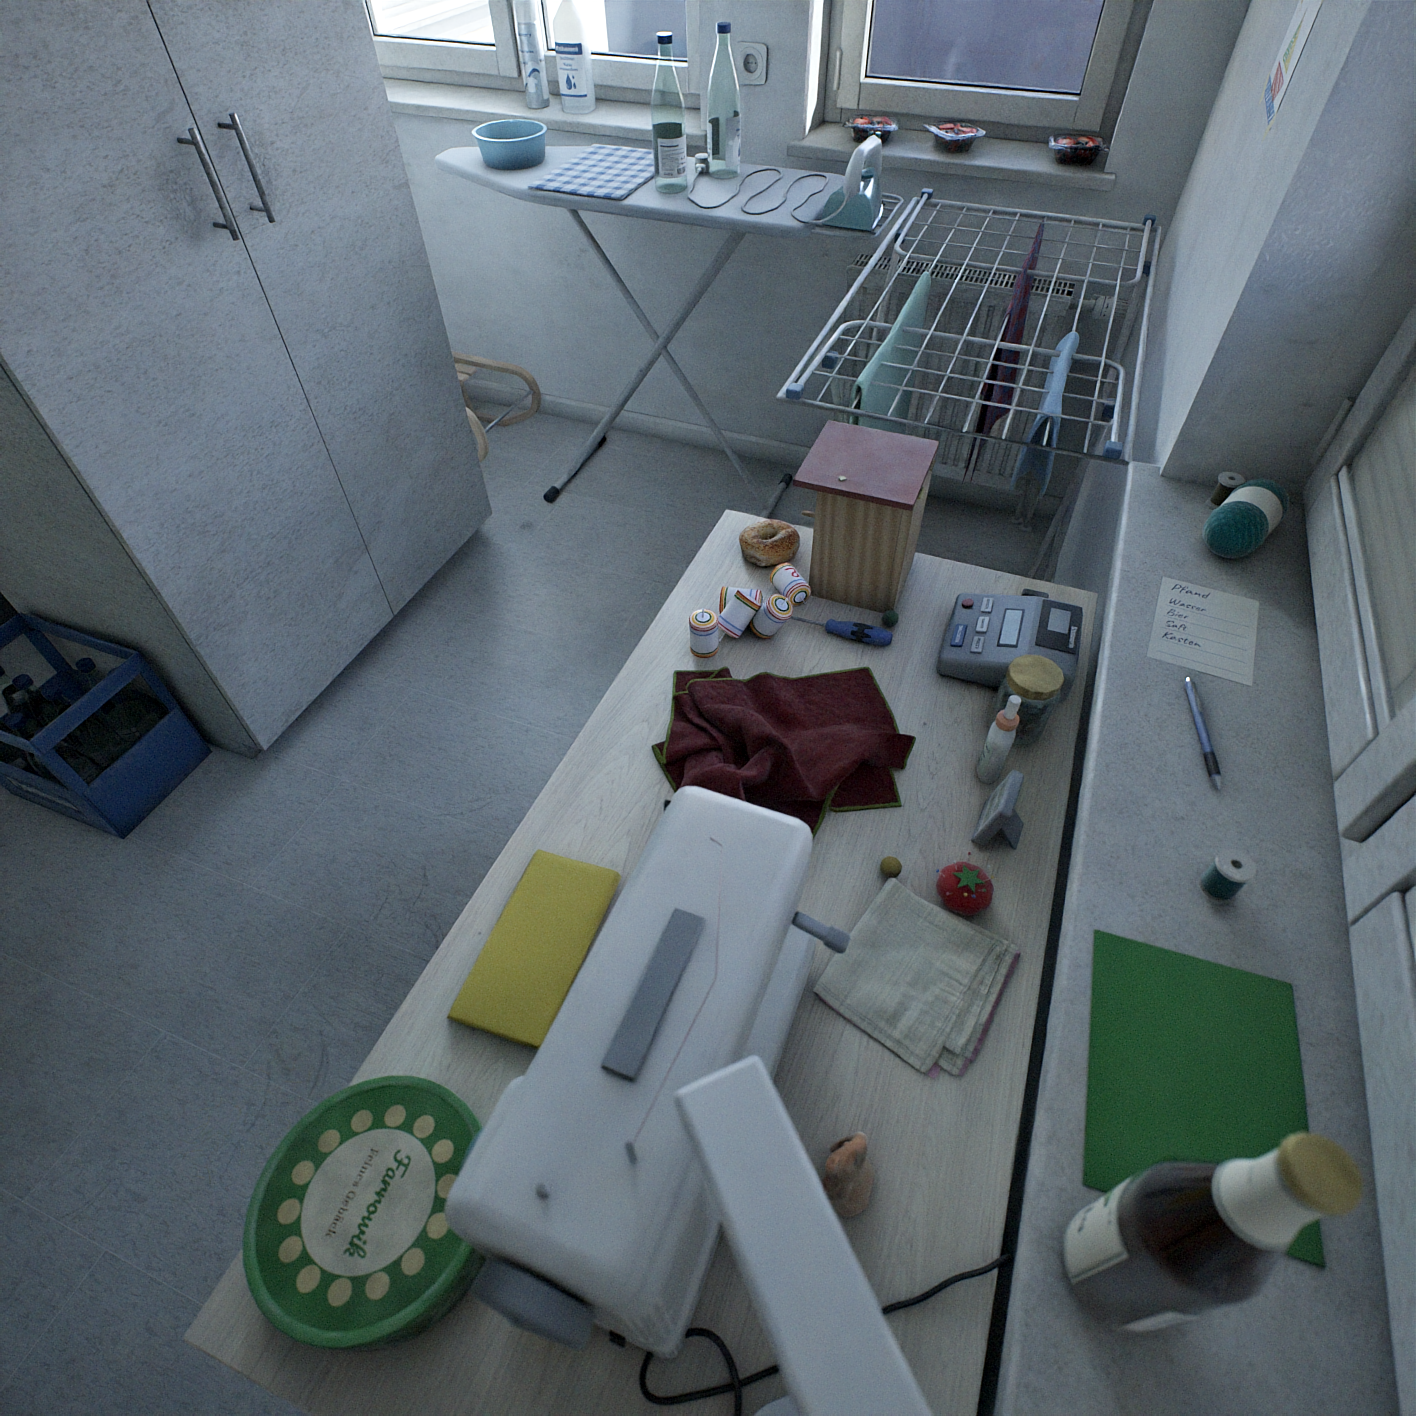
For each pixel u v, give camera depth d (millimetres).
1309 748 822
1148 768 808
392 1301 631
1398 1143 525
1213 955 682
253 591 1795
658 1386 645
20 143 1195
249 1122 1475
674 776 1027
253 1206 672
